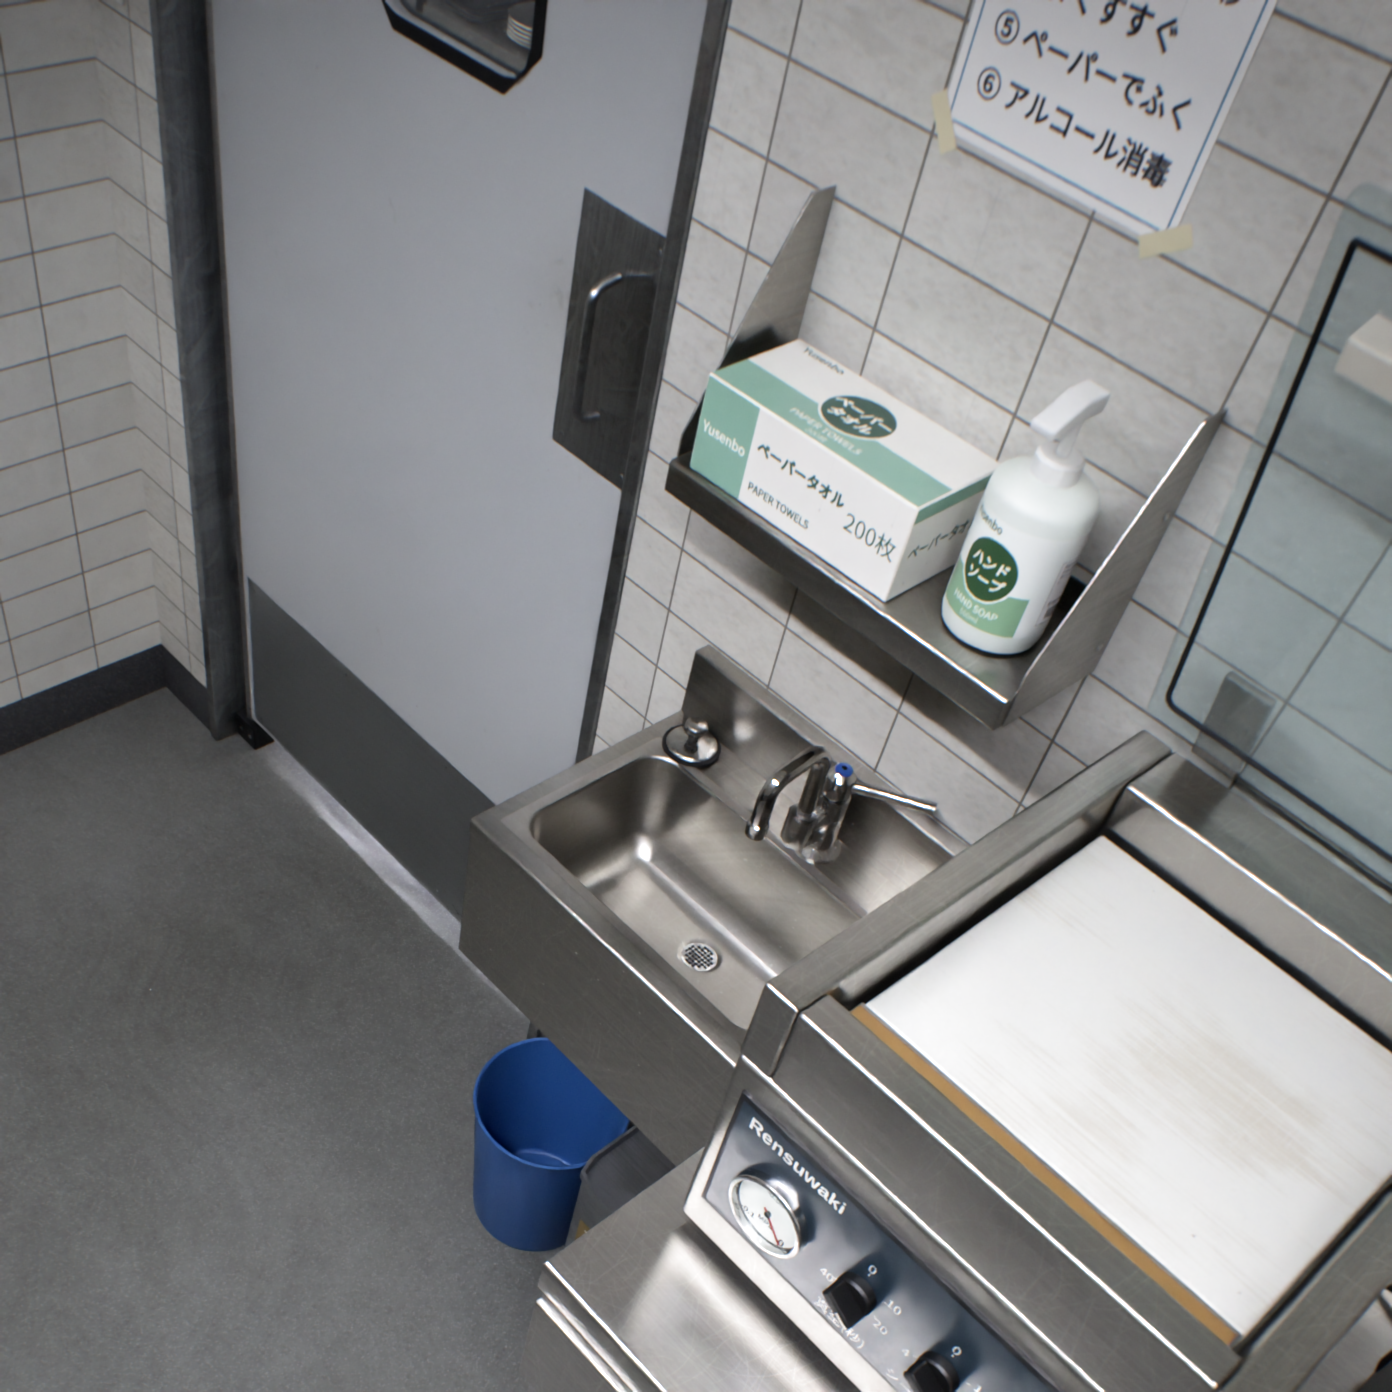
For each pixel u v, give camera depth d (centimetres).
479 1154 196.1
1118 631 114.7
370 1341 196.6
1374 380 73.2
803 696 145.0
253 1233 204.3
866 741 141.4
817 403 115.9
